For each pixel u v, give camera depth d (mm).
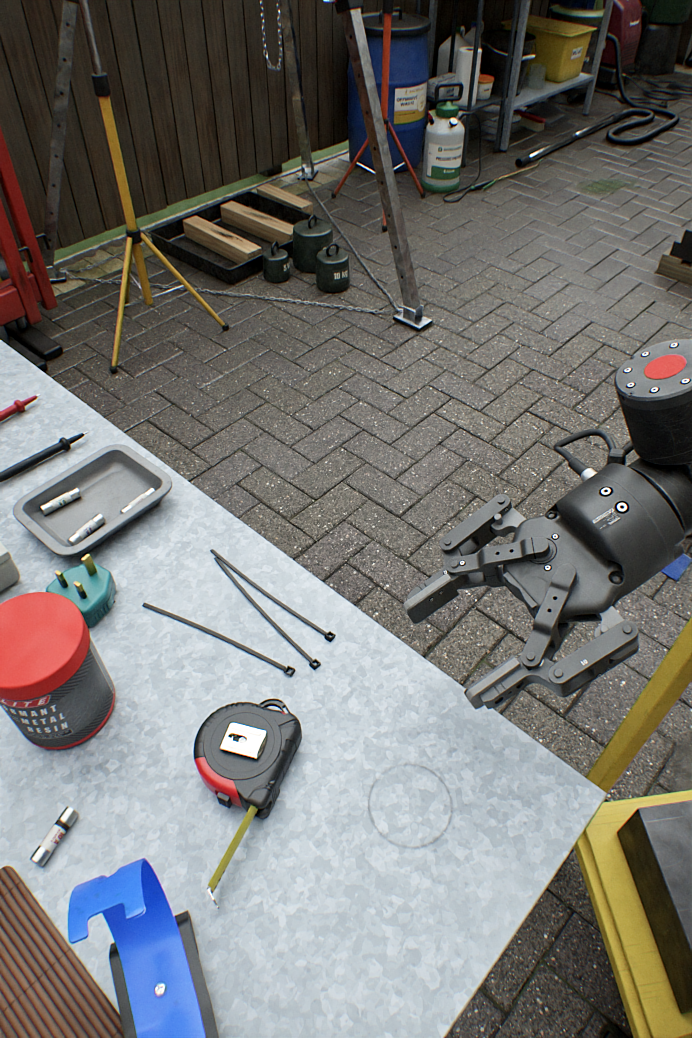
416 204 3079
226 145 2979
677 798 1050
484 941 414
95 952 407
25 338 2244
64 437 712
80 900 325
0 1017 380
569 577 417
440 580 457
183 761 491
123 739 501
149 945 393
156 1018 369
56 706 454
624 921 932
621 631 395
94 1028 378
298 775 485
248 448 1929
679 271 2603
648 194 3204
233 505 1778
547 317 2423
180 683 534
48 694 442
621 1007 1040
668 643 1501
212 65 2731
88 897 326
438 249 2775
